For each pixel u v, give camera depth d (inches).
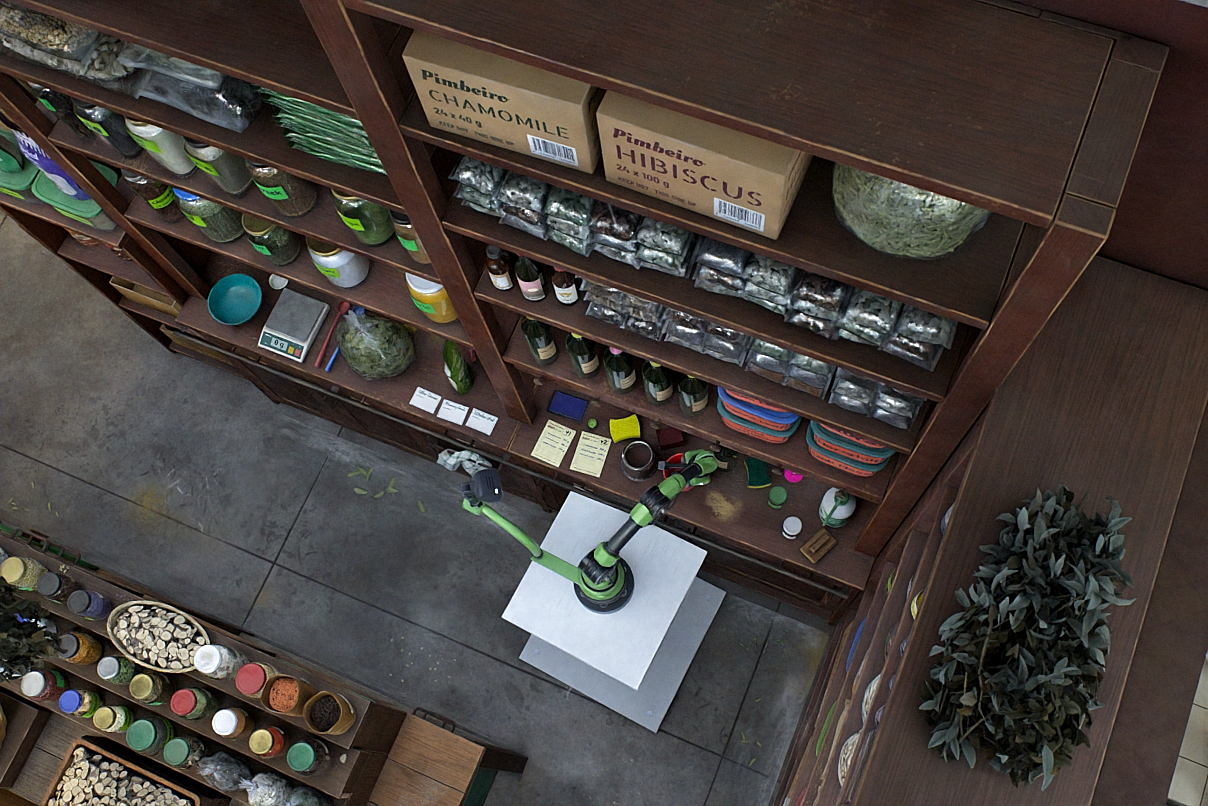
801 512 134.37
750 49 61.81
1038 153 58.42
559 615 134.79
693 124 67.01
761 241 72.96
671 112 67.39
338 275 118.91
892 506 111.09
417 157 82.85
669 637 165.81
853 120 59.94
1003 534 73.80
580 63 62.50
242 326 148.32
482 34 63.65
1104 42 60.02
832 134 59.80
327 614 171.92
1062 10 60.55
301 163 93.87
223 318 147.85
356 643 170.19
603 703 163.79
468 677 167.19
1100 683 70.92
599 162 75.75
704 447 137.83
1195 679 70.80
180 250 145.50
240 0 82.41
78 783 124.67
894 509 111.72
